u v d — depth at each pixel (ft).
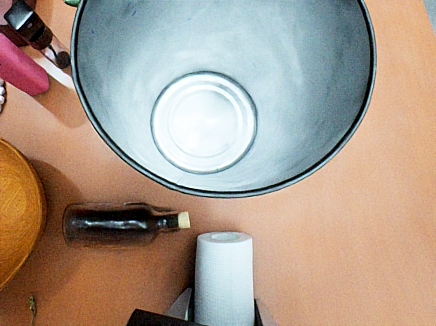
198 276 0.550
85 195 0.753
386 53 0.924
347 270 0.606
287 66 0.568
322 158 0.230
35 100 0.913
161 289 0.608
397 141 0.760
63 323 0.584
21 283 0.624
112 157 0.816
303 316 0.571
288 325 0.565
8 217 0.685
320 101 0.396
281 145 0.471
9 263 0.576
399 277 0.598
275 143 0.533
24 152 0.820
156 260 0.648
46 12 1.089
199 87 0.910
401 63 0.897
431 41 0.927
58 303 0.601
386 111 0.817
